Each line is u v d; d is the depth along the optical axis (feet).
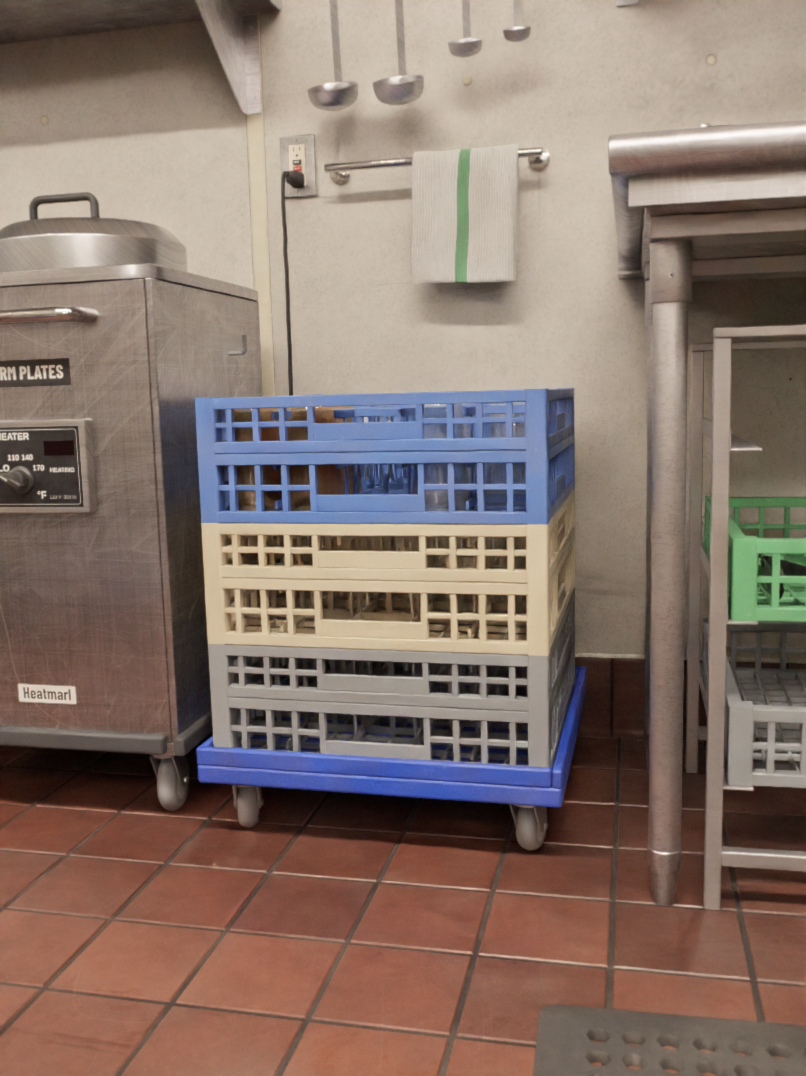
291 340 6.591
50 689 5.260
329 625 4.798
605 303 6.129
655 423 4.054
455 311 6.333
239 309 5.902
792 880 4.509
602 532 6.328
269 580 4.828
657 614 4.145
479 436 4.499
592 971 3.853
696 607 5.655
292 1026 3.564
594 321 6.158
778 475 6.050
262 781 4.915
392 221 6.339
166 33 6.484
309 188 6.398
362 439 4.632
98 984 3.849
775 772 4.158
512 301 6.248
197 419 4.795
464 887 4.538
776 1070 3.206
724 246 4.762
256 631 4.988
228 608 4.914
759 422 6.032
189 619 5.258
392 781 4.754
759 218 3.761
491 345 6.314
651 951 3.977
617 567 6.338
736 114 5.819
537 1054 3.362
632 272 5.807
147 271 4.822
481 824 5.192
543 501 4.464
